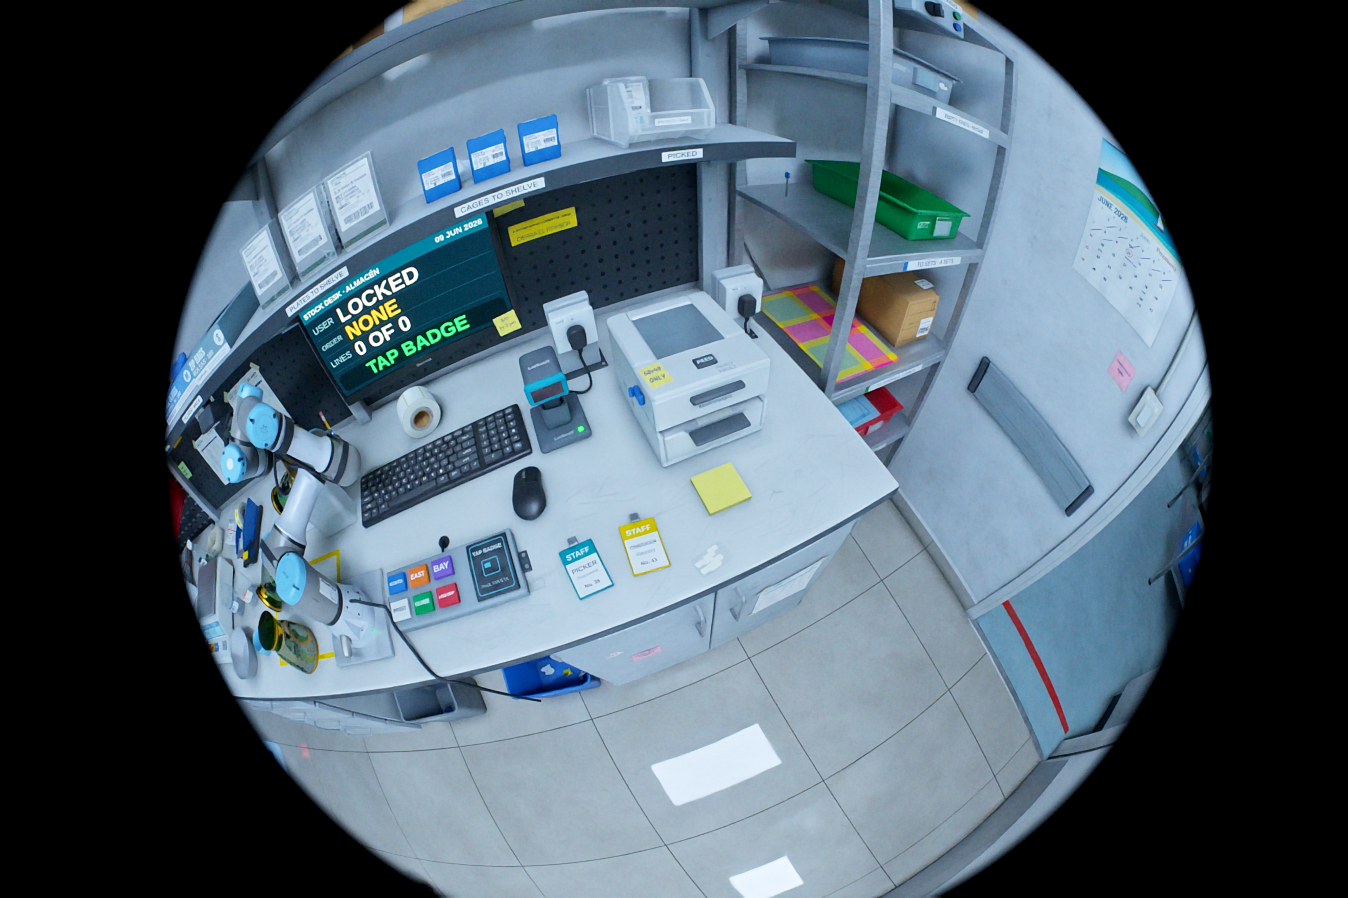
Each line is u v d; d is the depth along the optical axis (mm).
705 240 954
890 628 1363
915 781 919
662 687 1284
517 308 817
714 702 1244
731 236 995
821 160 855
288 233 308
